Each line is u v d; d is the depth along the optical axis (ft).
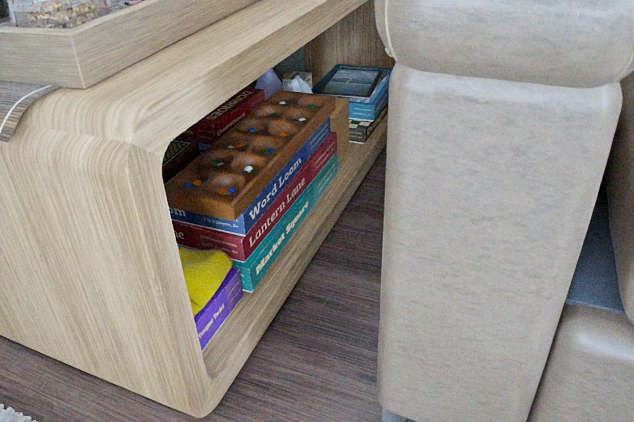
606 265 1.842
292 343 2.677
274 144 2.938
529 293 1.510
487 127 1.312
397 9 1.224
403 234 1.582
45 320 2.241
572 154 1.259
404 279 1.671
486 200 1.414
